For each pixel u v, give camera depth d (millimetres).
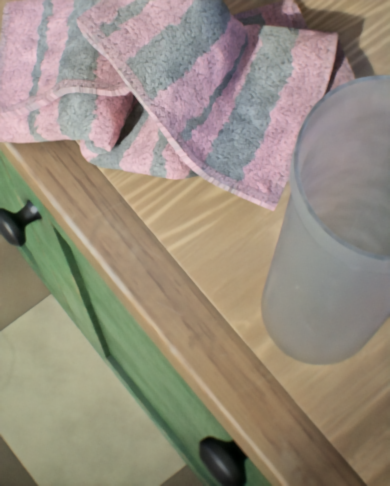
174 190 401
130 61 369
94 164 404
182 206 397
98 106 387
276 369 366
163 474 1181
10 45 425
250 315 376
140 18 371
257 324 374
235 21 399
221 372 370
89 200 404
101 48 369
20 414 1222
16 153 415
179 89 374
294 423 360
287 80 404
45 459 1195
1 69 421
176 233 392
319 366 366
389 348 367
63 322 1274
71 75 391
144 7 372
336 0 438
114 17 370
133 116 405
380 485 344
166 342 377
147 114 396
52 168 411
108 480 1180
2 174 748
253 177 383
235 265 385
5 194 844
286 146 390
